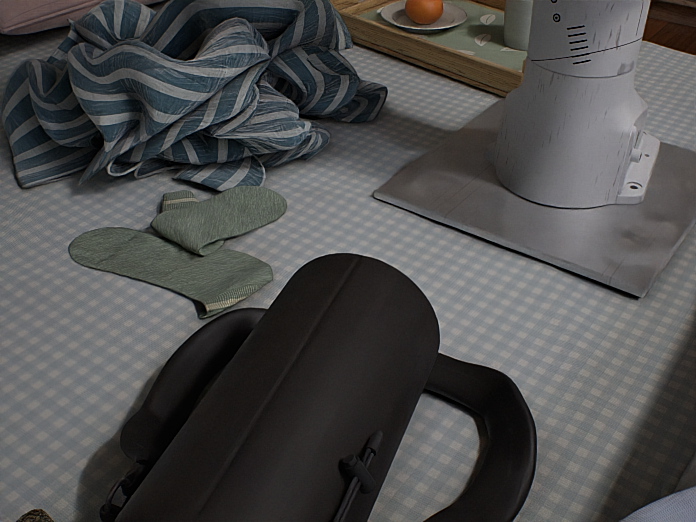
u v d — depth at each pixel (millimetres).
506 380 621
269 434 450
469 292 763
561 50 786
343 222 860
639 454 607
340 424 475
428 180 906
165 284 764
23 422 627
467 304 749
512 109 881
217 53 858
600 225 834
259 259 804
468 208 859
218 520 405
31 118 954
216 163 936
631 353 698
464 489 577
